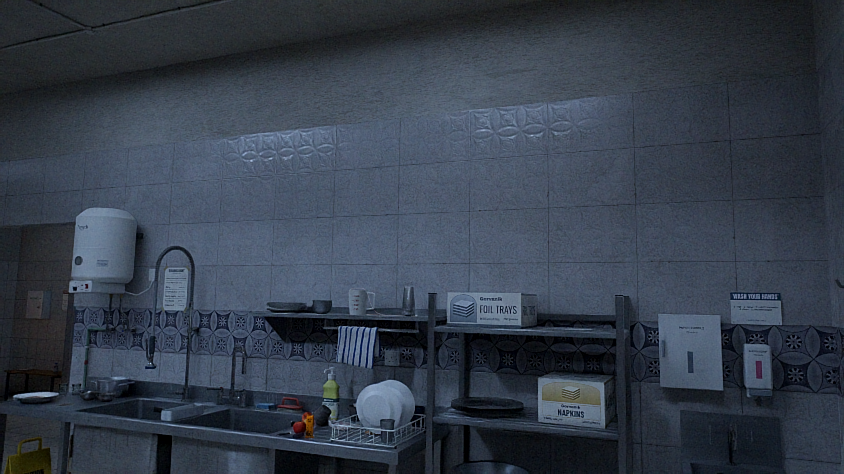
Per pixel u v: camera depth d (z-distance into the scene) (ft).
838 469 8.580
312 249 12.328
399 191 11.727
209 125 13.752
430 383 9.231
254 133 13.236
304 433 9.938
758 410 9.033
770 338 9.081
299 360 12.144
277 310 11.480
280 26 12.292
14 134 16.335
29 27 12.525
